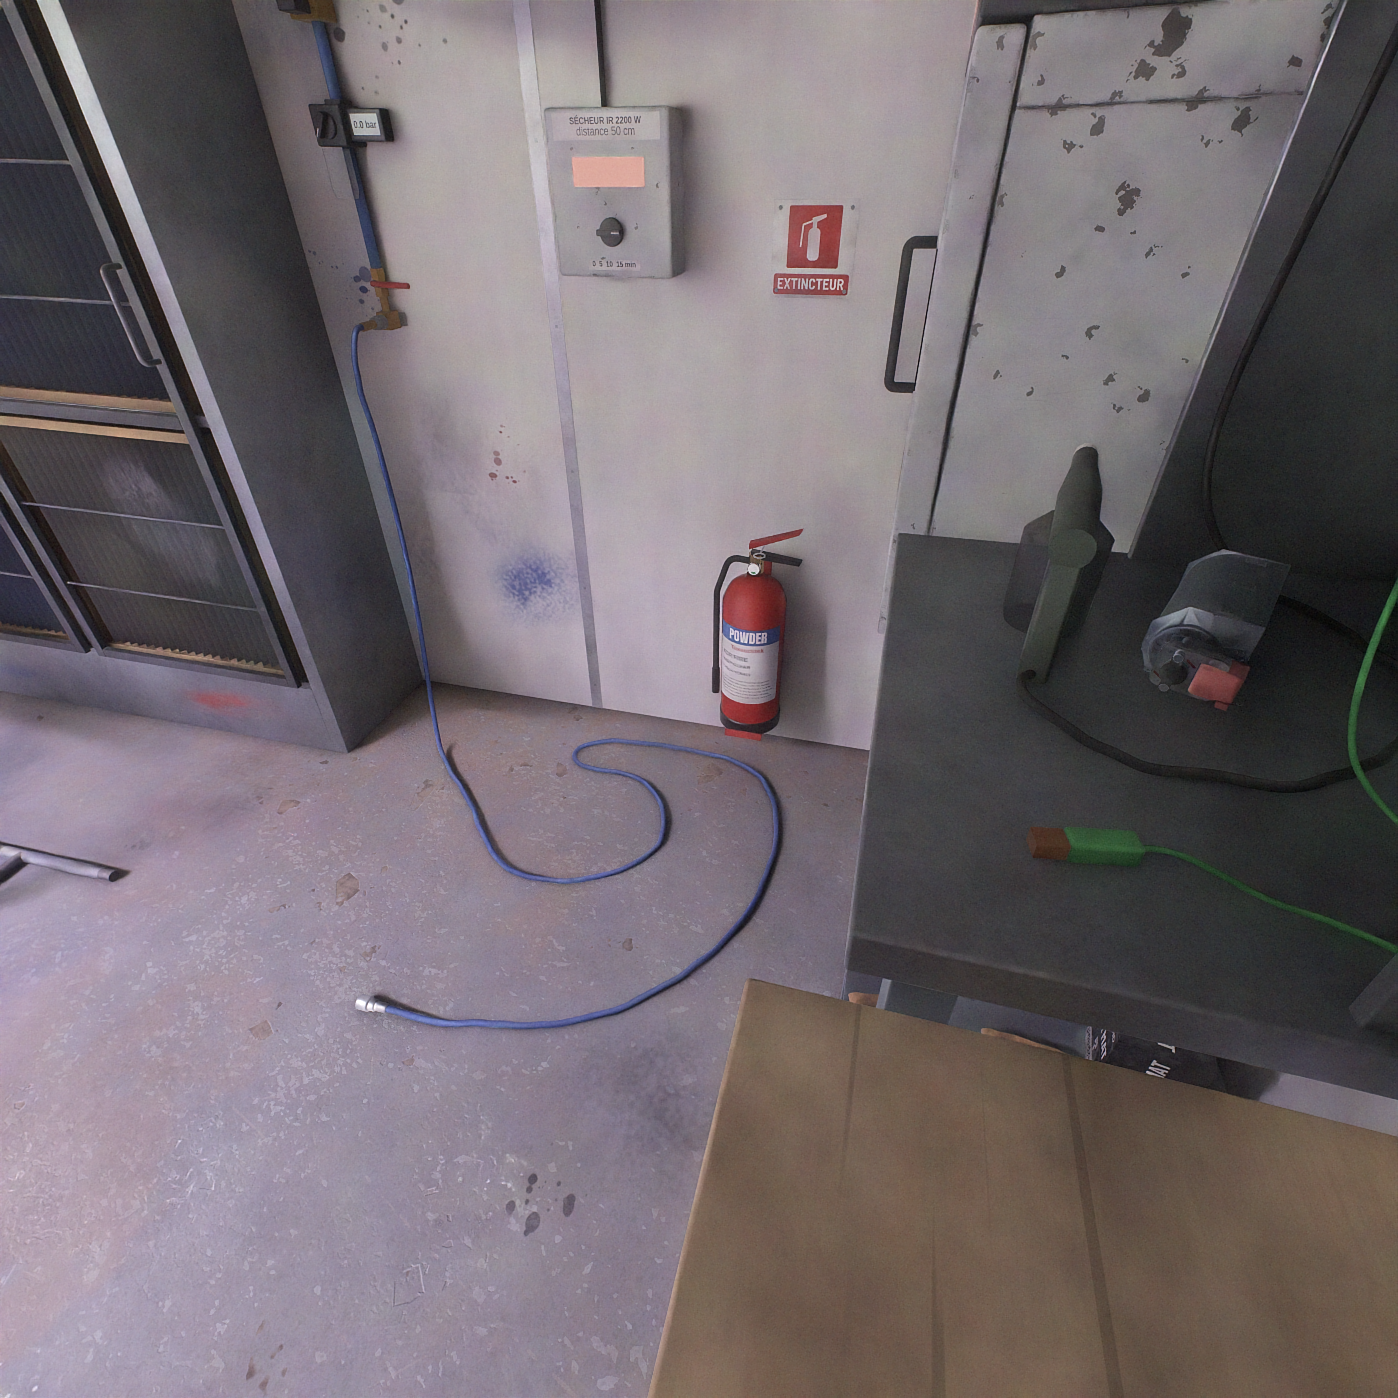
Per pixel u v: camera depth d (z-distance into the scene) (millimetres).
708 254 1393
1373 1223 301
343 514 1807
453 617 2063
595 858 1647
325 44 1346
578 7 1245
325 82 1405
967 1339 271
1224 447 715
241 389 1488
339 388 1738
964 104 691
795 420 1520
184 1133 1192
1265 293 644
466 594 2004
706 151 1306
